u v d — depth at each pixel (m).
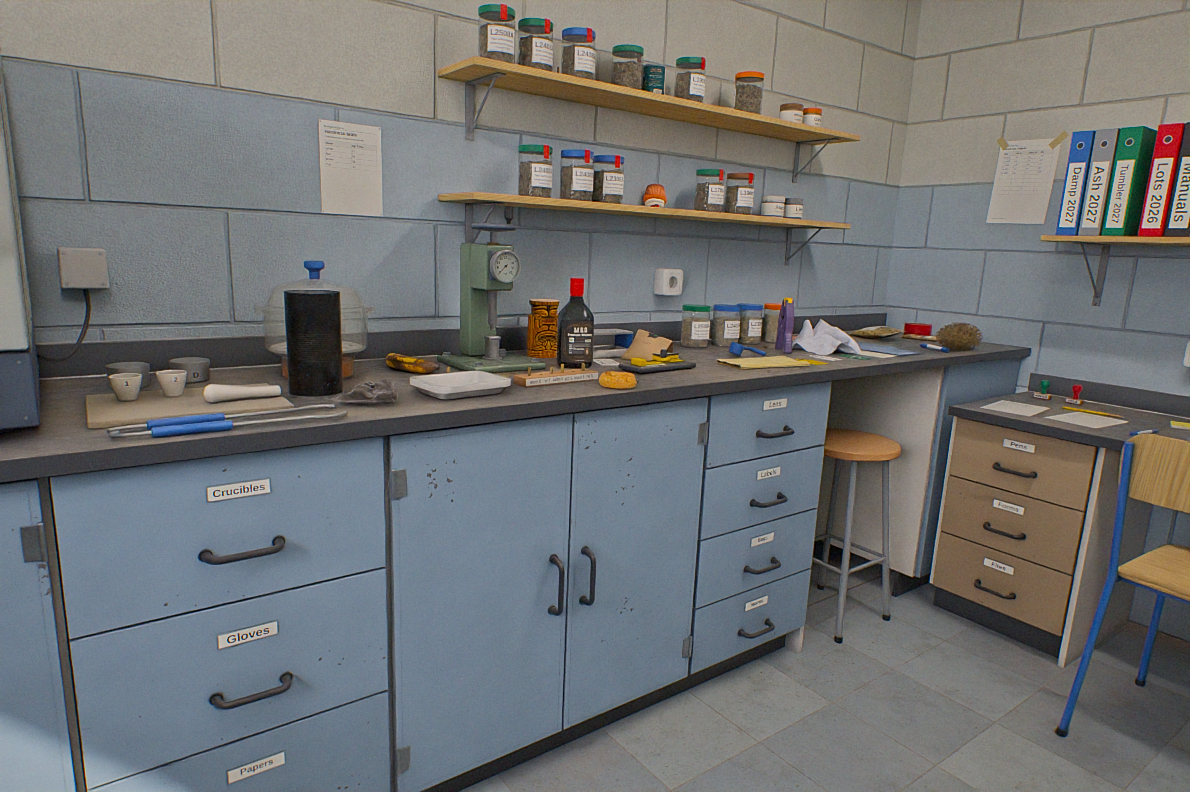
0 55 1.248
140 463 1.067
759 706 2.001
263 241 1.679
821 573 2.692
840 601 2.334
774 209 2.496
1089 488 2.146
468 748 1.553
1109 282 2.528
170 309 1.594
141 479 1.093
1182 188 2.107
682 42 2.281
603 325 2.285
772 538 2.048
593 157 1.980
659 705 1.987
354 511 1.302
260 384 1.452
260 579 1.226
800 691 2.078
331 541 1.287
